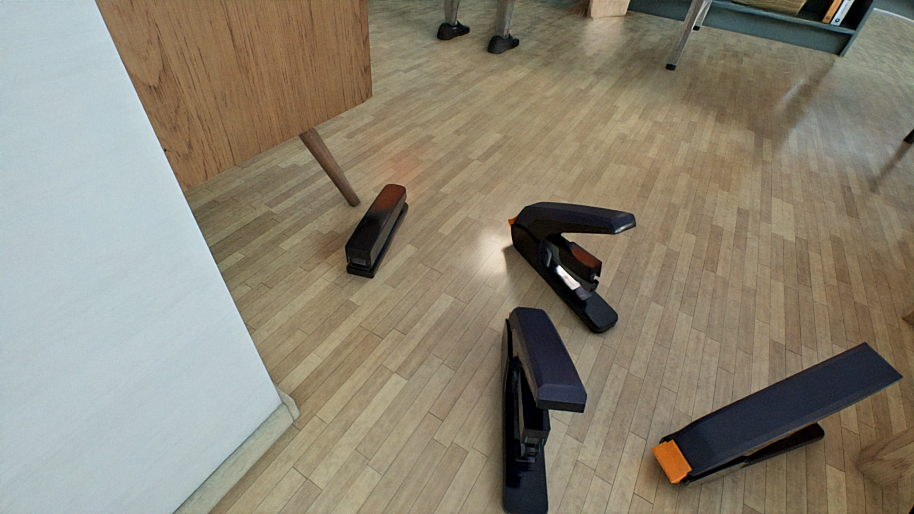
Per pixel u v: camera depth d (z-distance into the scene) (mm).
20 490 242
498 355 573
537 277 690
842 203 929
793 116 1297
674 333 621
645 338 611
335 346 566
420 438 481
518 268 703
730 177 981
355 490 436
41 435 242
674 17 2185
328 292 636
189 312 302
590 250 750
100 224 225
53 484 261
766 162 1051
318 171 881
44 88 181
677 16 2175
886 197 964
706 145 1099
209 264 300
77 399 253
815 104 1393
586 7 2233
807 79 1593
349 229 748
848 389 383
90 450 275
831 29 1860
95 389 261
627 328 622
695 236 801
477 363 562
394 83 1265
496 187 880
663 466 438
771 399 405
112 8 349
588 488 452
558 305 648
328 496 429
